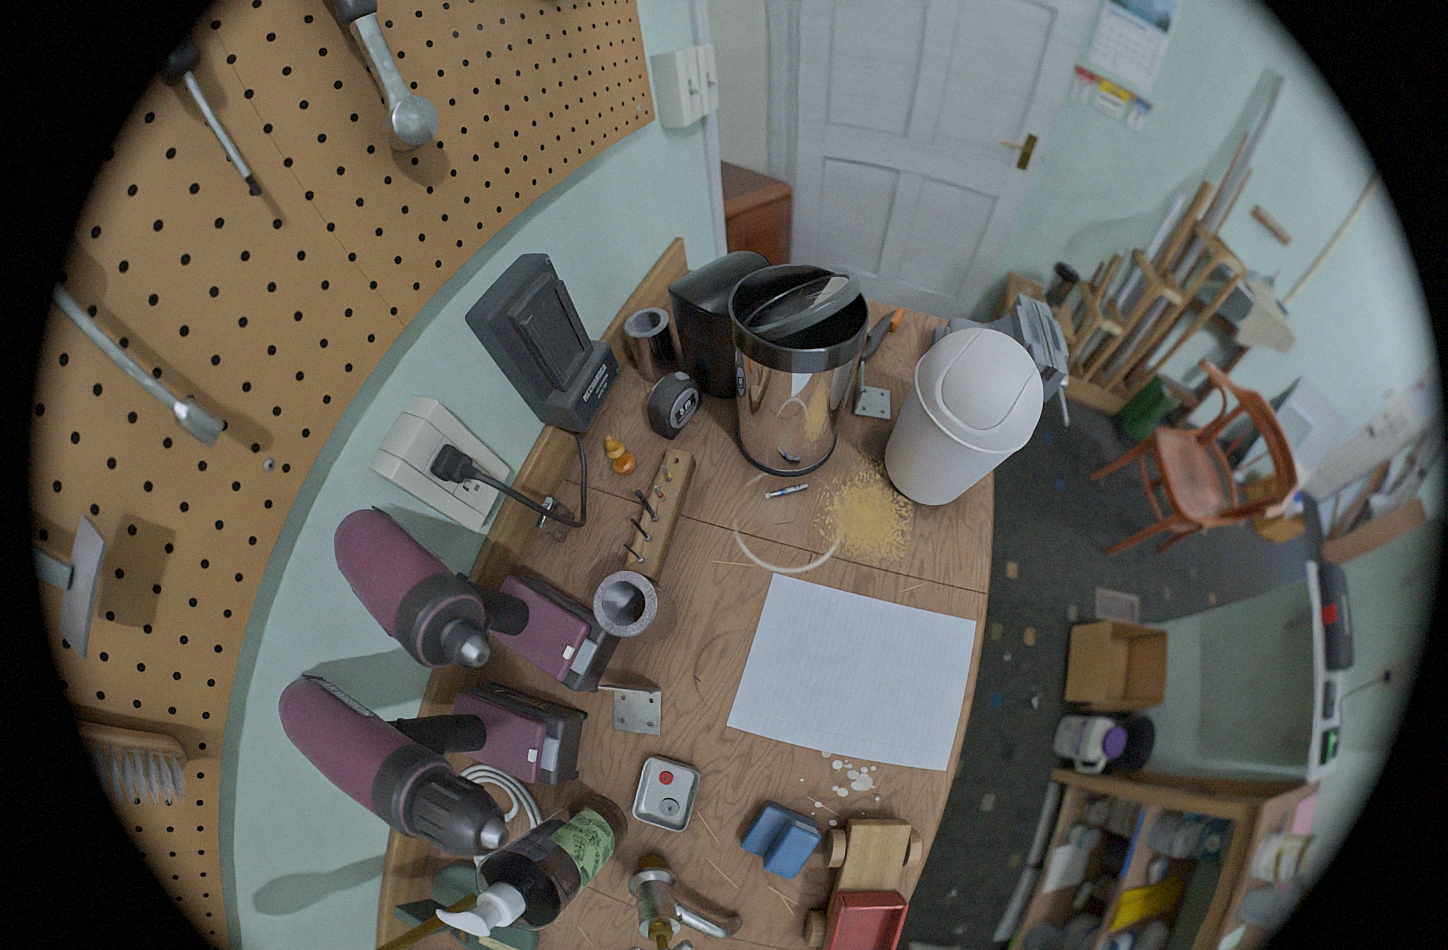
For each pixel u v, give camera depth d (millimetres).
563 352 361
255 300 97
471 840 115
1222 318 893
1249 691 441
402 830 108
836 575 408
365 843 179
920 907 724
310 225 112
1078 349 1322
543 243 335
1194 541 1178
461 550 339
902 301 1698
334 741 121
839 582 404
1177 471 903
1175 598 1080
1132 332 1326
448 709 314
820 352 282
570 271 392
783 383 317
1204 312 833
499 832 127
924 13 603
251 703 112
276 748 123
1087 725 824
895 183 1215
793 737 334
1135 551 1208
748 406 377
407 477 228
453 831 113
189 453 76
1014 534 1302
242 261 81
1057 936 448
